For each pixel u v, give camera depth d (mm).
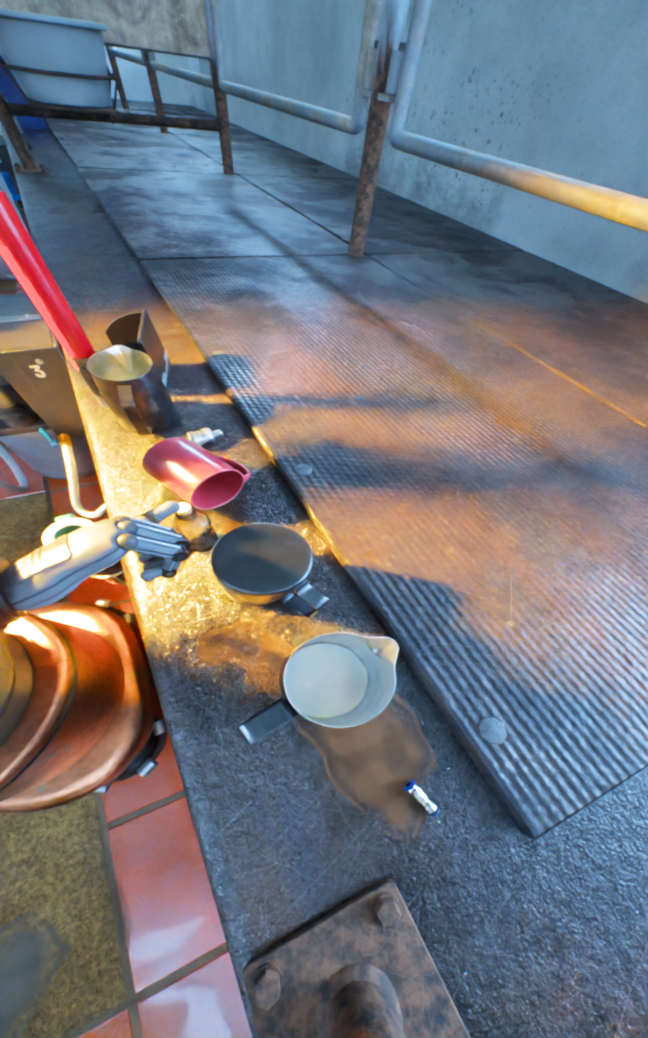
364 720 246
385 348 750
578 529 485
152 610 381
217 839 276
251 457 537
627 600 422
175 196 1326
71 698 549
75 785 637
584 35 974
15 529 1220
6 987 643
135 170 1520
